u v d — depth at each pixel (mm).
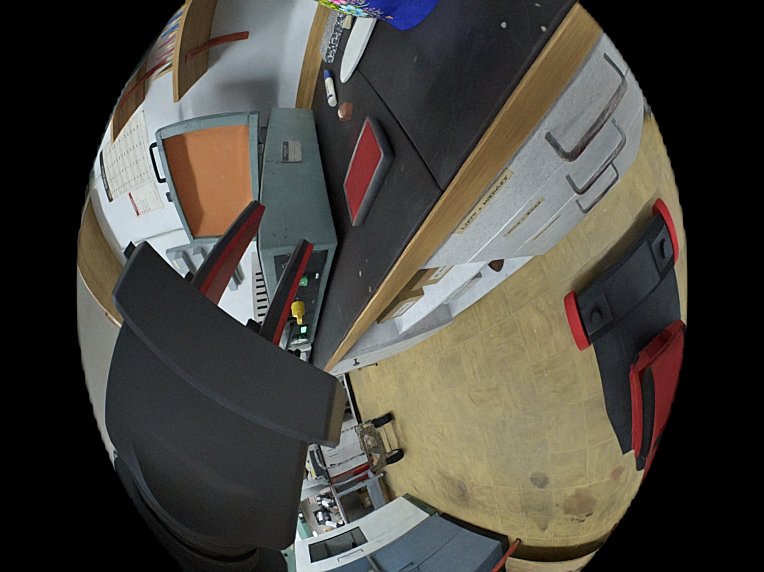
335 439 70
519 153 131
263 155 338
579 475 404
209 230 649
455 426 1268
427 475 1614
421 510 1531
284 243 264
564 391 594
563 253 599
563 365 611
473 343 1106
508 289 876
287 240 268
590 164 164
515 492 752
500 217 224
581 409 496
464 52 83
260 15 217
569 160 101
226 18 154
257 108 476
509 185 169
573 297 482
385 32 148
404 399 1883
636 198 230
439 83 110
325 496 2571
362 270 268
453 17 76
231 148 474
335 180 339
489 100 82
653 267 152
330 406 68
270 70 392
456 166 117
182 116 306
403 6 87
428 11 89
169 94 203
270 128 352
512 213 225
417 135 142
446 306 1115
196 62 174
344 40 254
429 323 1018
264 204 274
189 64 148
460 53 86
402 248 184
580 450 448
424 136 136
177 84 142
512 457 821
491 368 993
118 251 356
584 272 517
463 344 1178
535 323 750
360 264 272
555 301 653
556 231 402
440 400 1405
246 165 538
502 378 926
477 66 80
